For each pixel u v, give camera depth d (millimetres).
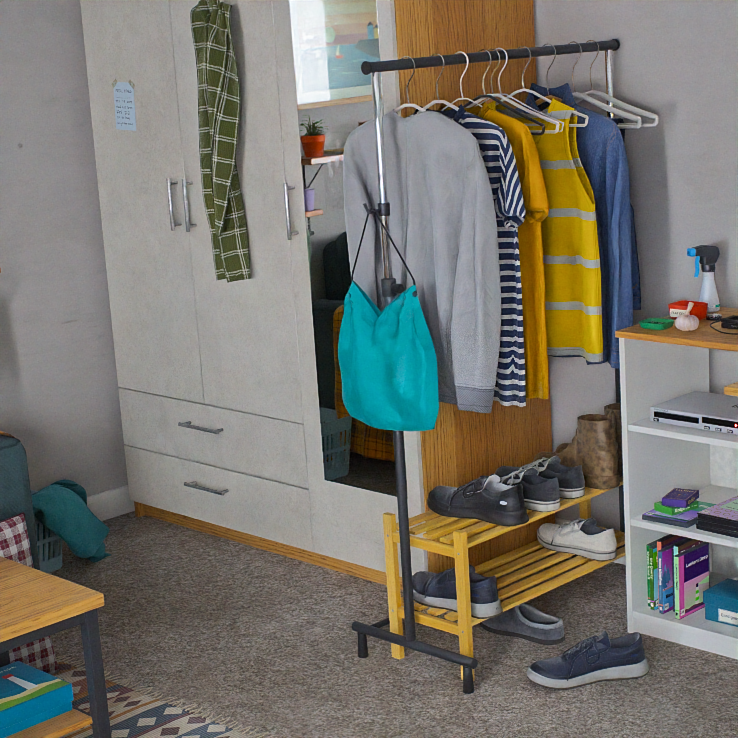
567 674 3798
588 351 4002
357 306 3772
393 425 3743
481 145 3709
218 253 4657
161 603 4551
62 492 4813
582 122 4005
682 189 4234
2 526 4009
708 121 4134
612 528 4222
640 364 4004
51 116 5062
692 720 3588
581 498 4116
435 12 4171
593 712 3665
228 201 4560
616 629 4143
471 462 4468
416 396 3667
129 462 5314
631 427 3986
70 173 5137
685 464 4196
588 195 3950
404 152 3755
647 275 4372
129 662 4136
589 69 4374
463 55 3827
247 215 4623
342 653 4107
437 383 3666
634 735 3535
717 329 3887
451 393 3862
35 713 3412
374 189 3869
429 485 4355
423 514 4067
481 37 4306
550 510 4012
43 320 5126
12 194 4994
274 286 4599
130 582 4741
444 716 3697
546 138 3962
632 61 4267
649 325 3929
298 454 4671
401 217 3842
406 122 3714
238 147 4592
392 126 3753
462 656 3811
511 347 3779
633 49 4256
